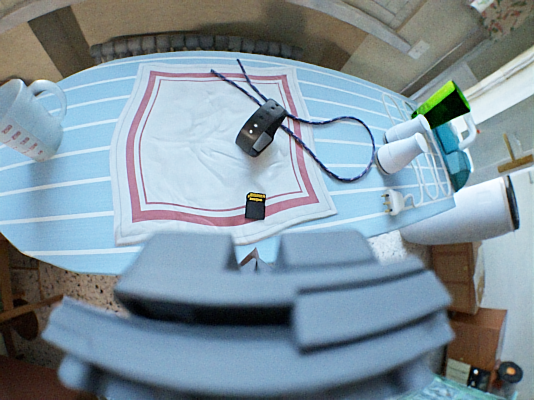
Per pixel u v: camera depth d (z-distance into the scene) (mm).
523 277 678
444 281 1267
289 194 233
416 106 432
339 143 281
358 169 279
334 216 245
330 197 249
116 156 184
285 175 238
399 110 374
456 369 896
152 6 337
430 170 358
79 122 177
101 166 177
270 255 209
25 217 129
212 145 221
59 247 141
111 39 386
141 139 196
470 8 174
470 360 796
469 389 573
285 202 229
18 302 493
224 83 250
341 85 329
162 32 438
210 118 230
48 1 112
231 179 217
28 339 451
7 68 178
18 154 136
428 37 374
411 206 302
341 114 302
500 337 623
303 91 290
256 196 219
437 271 1358
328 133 279
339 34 531
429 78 547
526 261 677
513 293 741
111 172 177
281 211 225
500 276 914
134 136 195
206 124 226
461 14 241
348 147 285
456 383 722
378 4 314
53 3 123
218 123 231
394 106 378
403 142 241
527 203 709
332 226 240
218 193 210
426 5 264
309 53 633
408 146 233
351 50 503
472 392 525
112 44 353
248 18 459
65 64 326
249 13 440
